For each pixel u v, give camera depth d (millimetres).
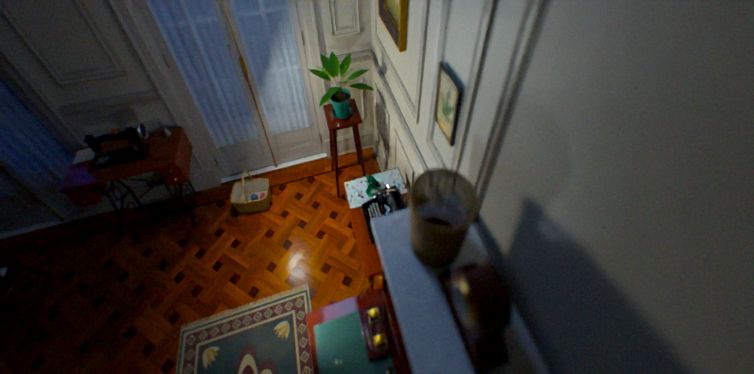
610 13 687
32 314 2376
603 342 883
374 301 1848
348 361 1656
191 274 2762
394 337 1728
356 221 2276
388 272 1299
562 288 1006
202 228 3047
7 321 2521
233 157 3300
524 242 1160
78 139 2600
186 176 2673
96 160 2531
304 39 2753
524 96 1009
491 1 1055
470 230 1421
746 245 535
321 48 2778
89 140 2375
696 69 557
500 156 1207
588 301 908
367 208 2323
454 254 1261
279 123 3214
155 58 2427
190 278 2740
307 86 3050
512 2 981
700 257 607
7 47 2099
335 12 2635
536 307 1164
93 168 2478
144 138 2480
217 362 2336
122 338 2444
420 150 2126
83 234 3007
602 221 810
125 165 2498
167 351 2388
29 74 2228
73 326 2498
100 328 2489
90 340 2435
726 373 601
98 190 2541
